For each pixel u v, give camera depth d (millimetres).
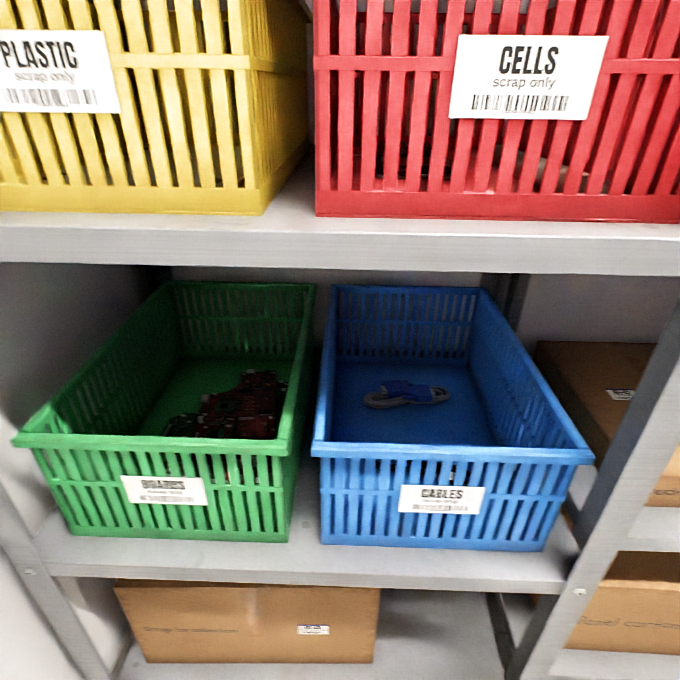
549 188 307
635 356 794
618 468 491
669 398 351
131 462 464
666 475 551
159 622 689
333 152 520
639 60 266
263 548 522
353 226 302
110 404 607
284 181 429
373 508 570
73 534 533
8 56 275
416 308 802
